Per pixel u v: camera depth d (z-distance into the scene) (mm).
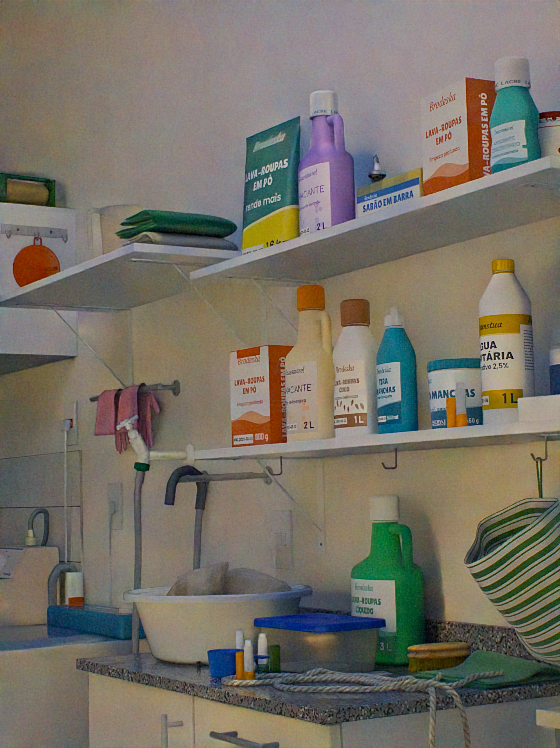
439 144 2369
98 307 3699
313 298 2700
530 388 2194
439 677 2226
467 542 2524
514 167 2053
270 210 2844
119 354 3816
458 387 2202
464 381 2294
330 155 2647
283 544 3046
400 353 2406
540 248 2376
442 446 2478
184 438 3477
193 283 3349
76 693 3299
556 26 2355
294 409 2686
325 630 2333
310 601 2966
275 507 3097
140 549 3351
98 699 2684
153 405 3527
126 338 3780
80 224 4066
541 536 2040
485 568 2044
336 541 2887
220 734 2196
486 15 2513
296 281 2948
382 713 2034
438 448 2579
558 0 2352
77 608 3646
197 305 3434
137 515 3354
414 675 2284
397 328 2436
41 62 4358
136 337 3726
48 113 4299
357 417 2518
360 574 2553
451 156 2335
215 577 2566
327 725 2006
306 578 2981
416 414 2408
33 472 4312
